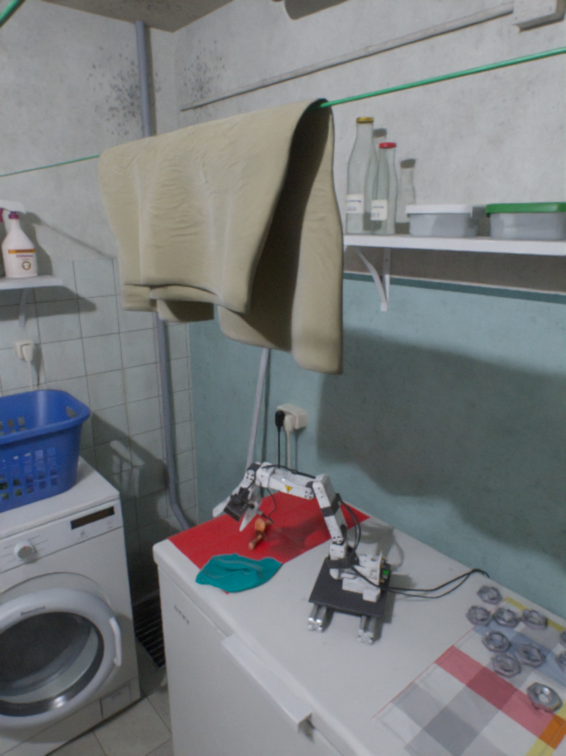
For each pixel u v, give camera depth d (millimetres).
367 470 1640
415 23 1235
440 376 1367
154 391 2293
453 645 1046
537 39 1043
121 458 2262
